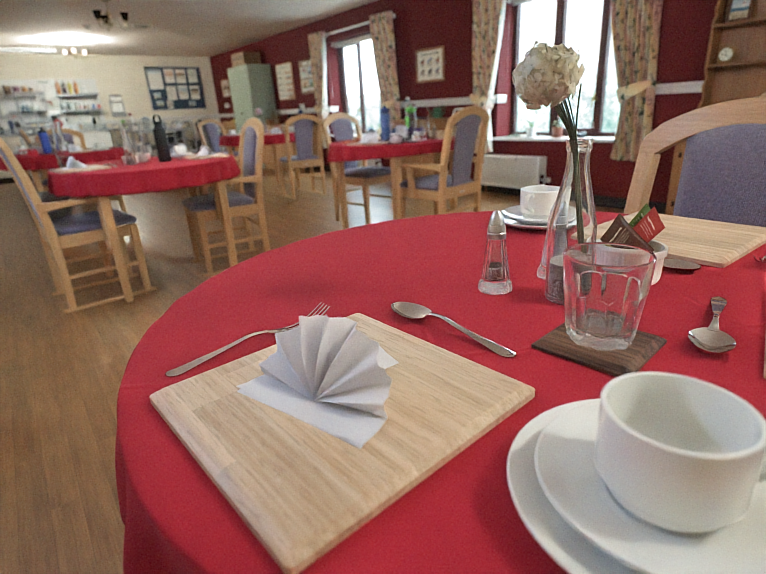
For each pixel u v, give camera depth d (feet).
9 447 5.253
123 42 28.458
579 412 1.164
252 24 25.048
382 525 0.982
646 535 0.870
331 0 20.595
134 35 26.351
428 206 16.603
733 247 2.446
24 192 8.696
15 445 5.281
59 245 8.604
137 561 1.120
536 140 16.372
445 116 19.523
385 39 20.516
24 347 7.626
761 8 10.906
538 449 1.042
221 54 35.549
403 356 1.555
